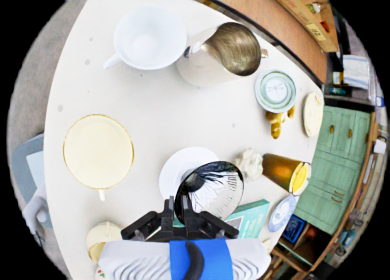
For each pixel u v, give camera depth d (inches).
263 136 15.14
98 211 10.03
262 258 2.58
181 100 11.19
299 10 12.77
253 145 14.79
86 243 7.86
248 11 11.85
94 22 7.39
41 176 19.79
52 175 8.13
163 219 6.93
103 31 7.88
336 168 50.95
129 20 7.00
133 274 2.18
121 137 8.90
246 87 13.23
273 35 13.64
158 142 11.10
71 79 7.77
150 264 2.37
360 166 40.51
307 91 17.49
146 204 11.57
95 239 7.89
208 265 2.43
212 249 2.77
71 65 7.54
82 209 9.45
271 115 13.85
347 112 48.40
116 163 9.20
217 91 12.18
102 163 9.23
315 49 17.51
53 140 7.91
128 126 10.05
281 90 13.26
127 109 9.81
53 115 7.65
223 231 6.55
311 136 18.22
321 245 59.84
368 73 34.03
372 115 36.06
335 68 64.44
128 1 7.89
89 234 8.24
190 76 9.59
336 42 16.21
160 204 12.06
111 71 8.85
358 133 43.30
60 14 21.68
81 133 8.09
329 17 16.15
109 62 6.77
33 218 11.12
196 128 12.07
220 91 12.29
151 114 10.53
